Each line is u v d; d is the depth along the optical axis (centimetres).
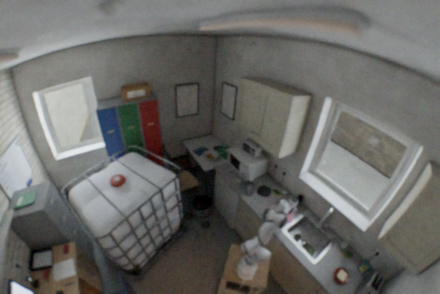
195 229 266.1
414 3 11.7
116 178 180.1
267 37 181.8
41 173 200.6
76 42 133.4
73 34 84.6
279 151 177.9
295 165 201.7
